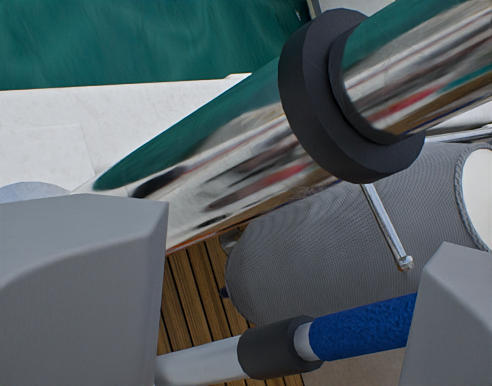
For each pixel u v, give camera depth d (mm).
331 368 1644
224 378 535
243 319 1661
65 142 586
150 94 878
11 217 81
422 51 264
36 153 568
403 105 280
